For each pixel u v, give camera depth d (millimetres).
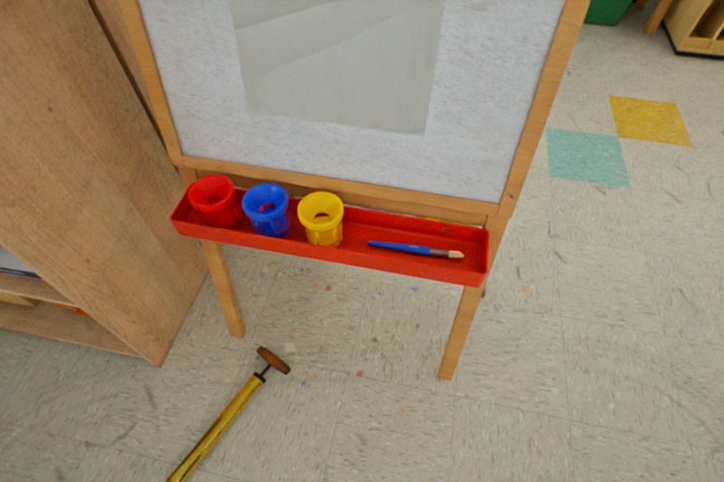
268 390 1133
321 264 1375
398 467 1026
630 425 1088
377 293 1313
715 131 1797
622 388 1144
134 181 936
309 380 1150
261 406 1108
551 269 1372
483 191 716
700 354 1204
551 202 1546
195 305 1282
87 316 1094
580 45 2206
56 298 895
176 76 685
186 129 752
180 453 1040
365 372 1164
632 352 1206
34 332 1133
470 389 1139
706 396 1134
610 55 2150
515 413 1103
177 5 608
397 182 738
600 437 1070
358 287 1325
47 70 687
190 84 690
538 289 1327
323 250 745
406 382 1149
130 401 1112
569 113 1862
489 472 1021
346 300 1297
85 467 1020
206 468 1021
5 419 1083
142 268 1014
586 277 1355
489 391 1136
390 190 744
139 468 1019
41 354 1186
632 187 1595
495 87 597
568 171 1644
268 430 1073
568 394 1134
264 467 1023
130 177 921
